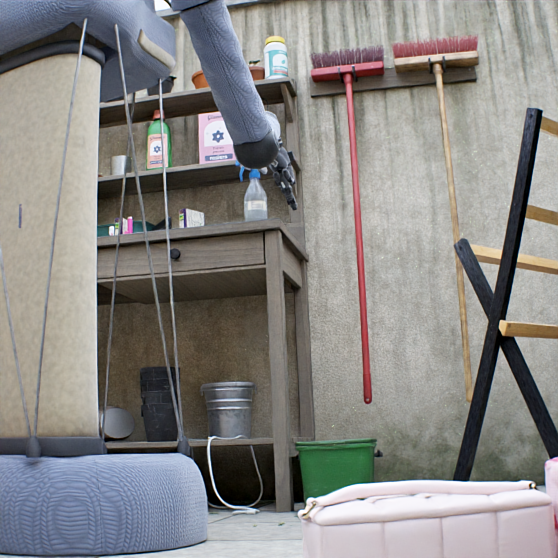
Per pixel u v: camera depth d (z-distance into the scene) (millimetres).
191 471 1623
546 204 2827
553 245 2795
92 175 1619
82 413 1497
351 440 2246
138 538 1440
